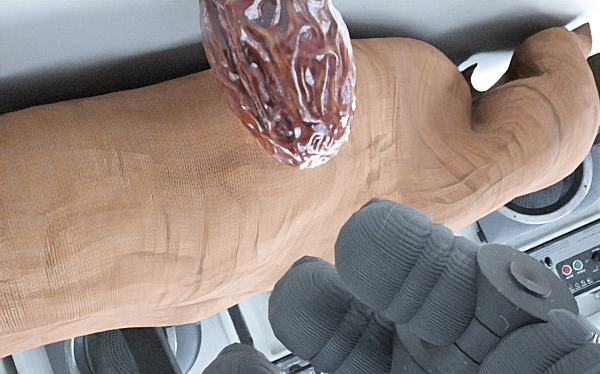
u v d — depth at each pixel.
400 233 0.081
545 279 0.082
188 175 0.159
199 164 0.160
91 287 0.160
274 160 0.169
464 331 0.080
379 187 0.201
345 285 0.085
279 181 0.171
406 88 0.216
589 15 0.342
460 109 0.263
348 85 0.136
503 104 0.258
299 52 0.130
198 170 0.160
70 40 0.152
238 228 0.170
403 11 0.223
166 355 0.742
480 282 0.079
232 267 0.180
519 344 0.075
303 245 0.204
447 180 0.221
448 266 0.080
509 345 0.075
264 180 0.168
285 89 0.130
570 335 0.074
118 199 0.153
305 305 0.093
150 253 0.163
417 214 0.086
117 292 0.165
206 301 0.329
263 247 0.182
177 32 0.170
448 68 0.251
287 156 0.137
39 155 0.147
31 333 0.300
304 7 0.132
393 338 0.093
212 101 0.166
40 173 0.146
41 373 2.012
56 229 0.148
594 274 2.093
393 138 0.202
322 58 0.132
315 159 0.142
